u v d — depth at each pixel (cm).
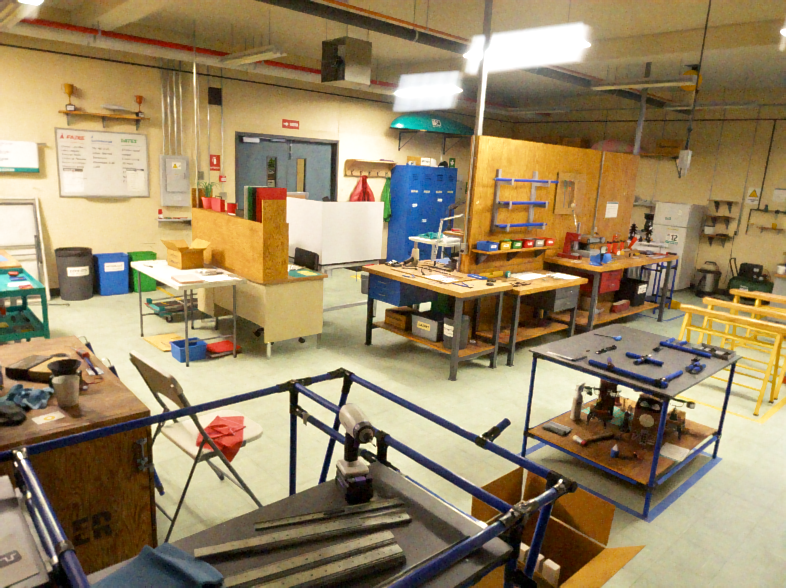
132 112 700.5
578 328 615.3
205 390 437.1
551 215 625.8
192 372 471.4
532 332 570.0
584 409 393.9
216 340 556.5
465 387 474.4
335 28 652.5
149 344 533.2
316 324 540.9
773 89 851.0
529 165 579.2
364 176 944.9
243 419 293.6
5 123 615.2
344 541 135.3
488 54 527.8
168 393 253.1
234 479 319.0
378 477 164.0
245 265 510.0
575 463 359.2
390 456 354.8
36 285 403.2
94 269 708.7
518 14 548.9
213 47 749.8
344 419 152.2
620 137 1036.4
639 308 704.3
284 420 395.0
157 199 742.9
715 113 914.4
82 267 662.6
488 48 505.7
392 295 529.8
